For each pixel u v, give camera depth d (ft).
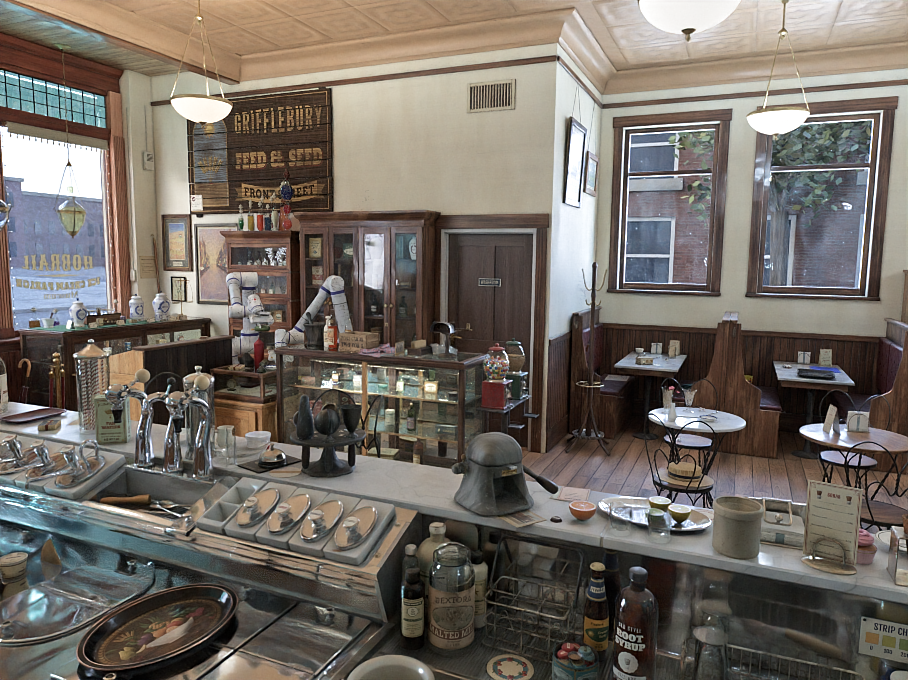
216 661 4.915
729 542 4.945
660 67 22.550
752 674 5.004
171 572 6.390
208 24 19.086
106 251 24.995
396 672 5.027
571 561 5.511
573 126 19.911
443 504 5.968
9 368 20.280
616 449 20.212
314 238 21.548
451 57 19.653
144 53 19.564
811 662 4.756
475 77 19.414
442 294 20.566
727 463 18.947
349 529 5.585
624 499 6.023
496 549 5.782
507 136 19.203
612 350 24.799
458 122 19.773
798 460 19.331
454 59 19.621
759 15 17.764
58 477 7.016
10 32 19.814
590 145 22.851
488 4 17.217
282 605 5.718
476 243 20.208
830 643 4.771
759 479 17.576
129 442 7.814
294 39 20.210
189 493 6.827
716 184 22.776
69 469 6.961
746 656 5.017
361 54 20.664
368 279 21.184
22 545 6.858
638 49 20.801
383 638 5.350
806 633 4.829
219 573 6.290
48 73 21.432
